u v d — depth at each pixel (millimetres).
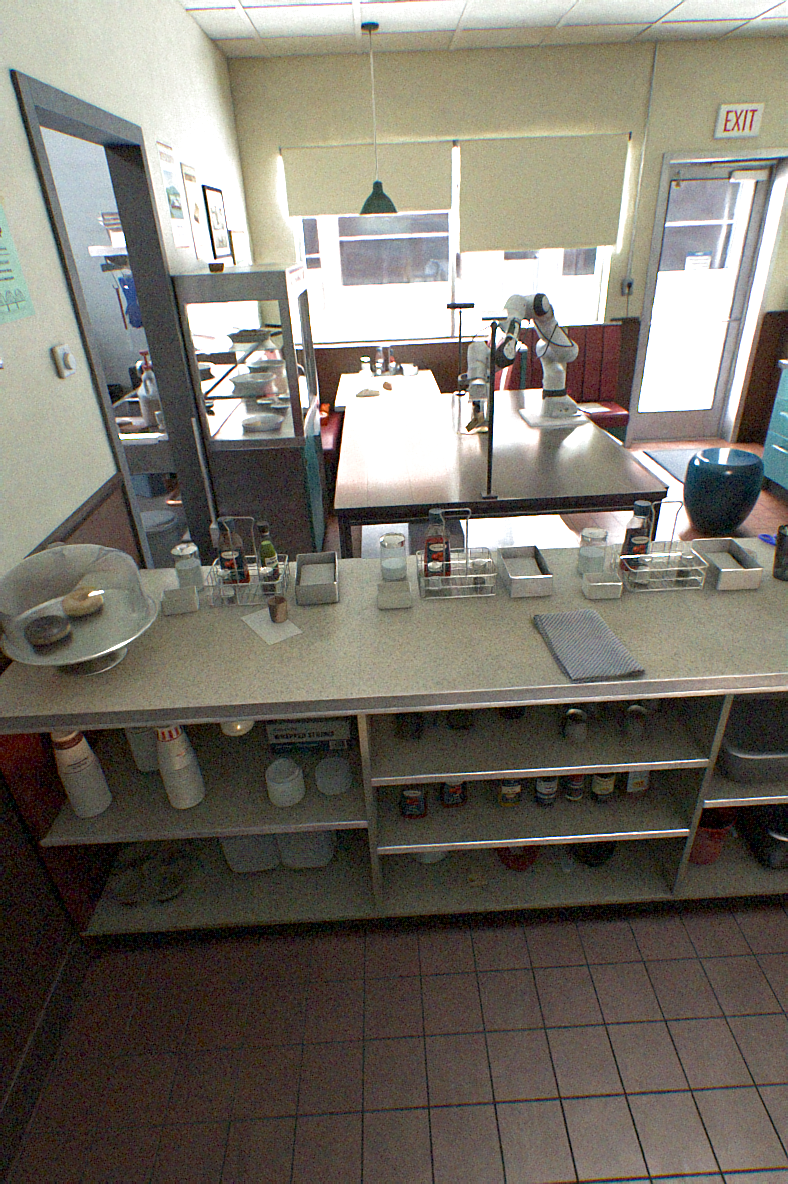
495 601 1664
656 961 1753
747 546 1886
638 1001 1664
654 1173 1363
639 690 1364
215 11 3384
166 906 1800
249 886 1846
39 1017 1566
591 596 1649
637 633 1510
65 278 1905
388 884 1834
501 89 4432
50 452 1767
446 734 1631
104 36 2288
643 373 5610
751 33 4263
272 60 4306
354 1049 1592
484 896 1789
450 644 1500
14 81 1679
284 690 1372
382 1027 1634
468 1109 1475
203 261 3447
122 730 1906
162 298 2827
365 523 2523
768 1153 1384
